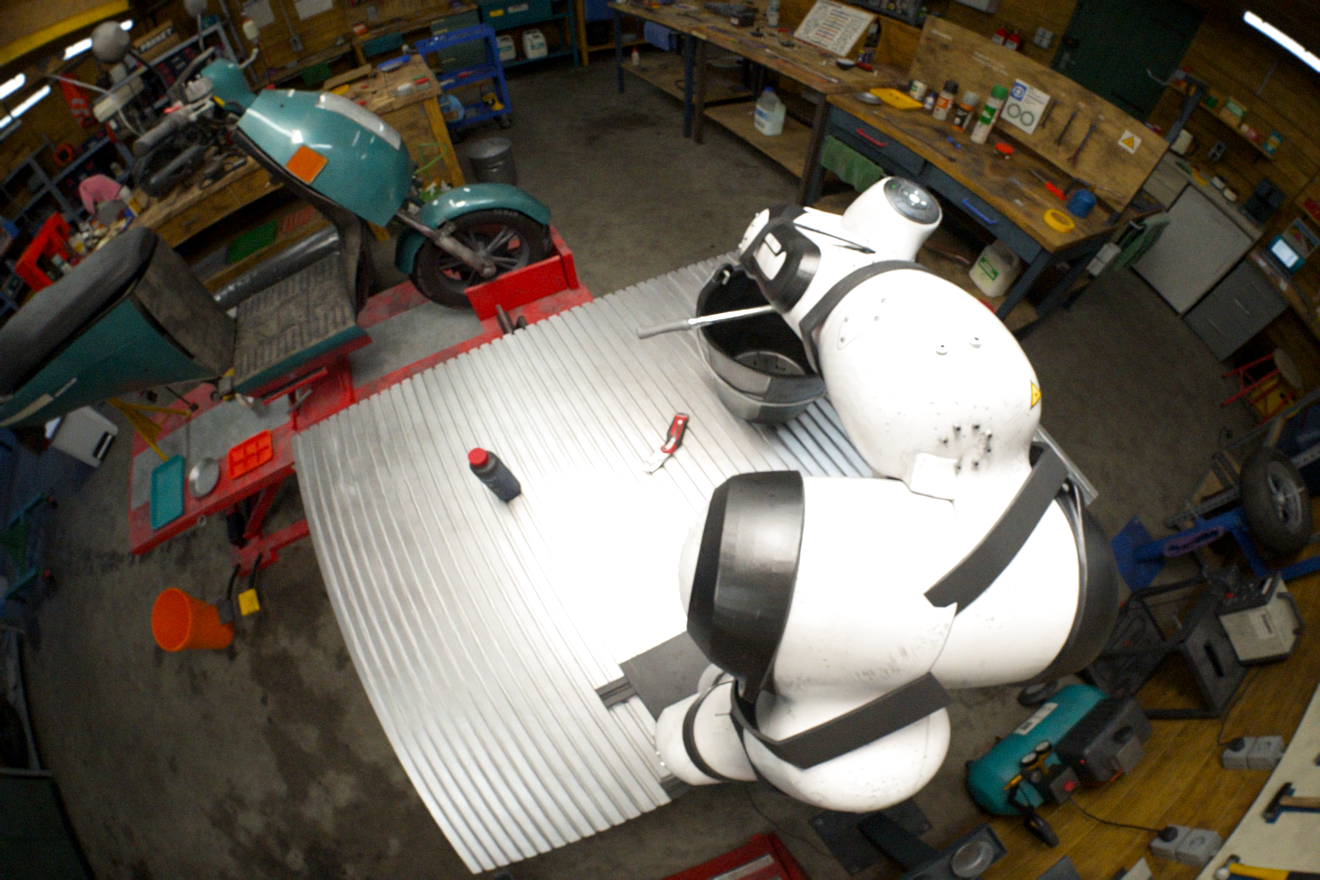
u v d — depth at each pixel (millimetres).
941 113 1638
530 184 2654
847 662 179
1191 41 1404
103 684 1097
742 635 183
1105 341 2204
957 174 1444
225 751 1112
